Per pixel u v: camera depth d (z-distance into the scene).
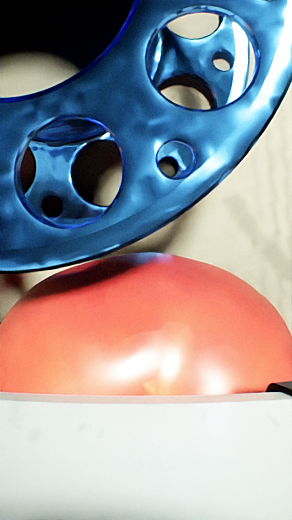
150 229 0.078
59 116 0.079
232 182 0.141
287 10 0.076
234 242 0.142
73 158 0.132
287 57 0.077
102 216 0.078
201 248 0.142
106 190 0.139
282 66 0.077
